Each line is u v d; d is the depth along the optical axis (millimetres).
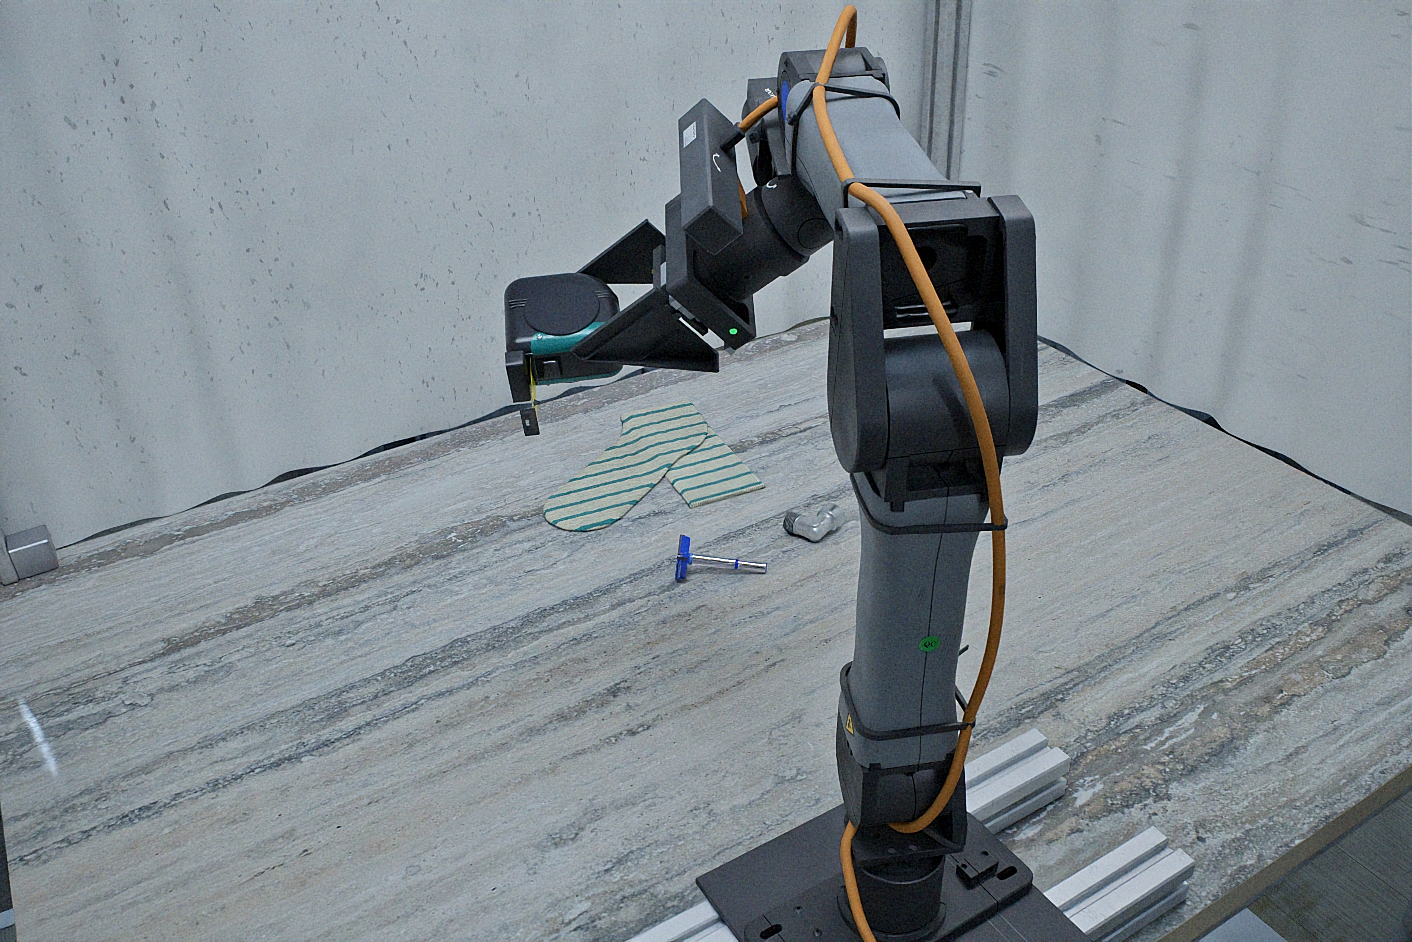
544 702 1015
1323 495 1241
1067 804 896
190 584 1179
